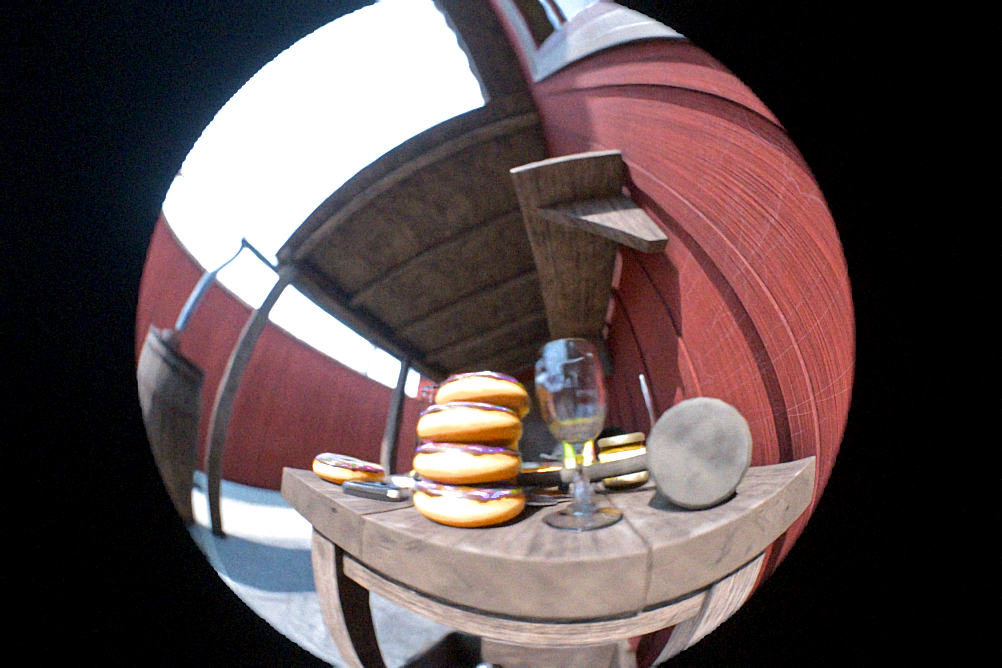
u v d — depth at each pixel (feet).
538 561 0.252
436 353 8.544
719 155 0.301
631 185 1.042
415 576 0.277
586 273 1.882
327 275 4.631
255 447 4.037
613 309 2.241
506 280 6.412
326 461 0.620
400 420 6.564
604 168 1.032
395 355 8.051
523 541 0.335
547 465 2.716
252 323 2.634
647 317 1.384
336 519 0.394
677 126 0.404
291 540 2.120
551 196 1.261
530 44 0.978
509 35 1.194
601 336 2.800
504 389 0.613
